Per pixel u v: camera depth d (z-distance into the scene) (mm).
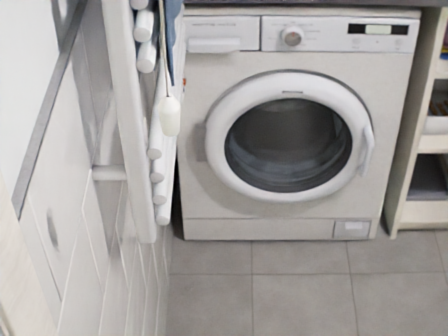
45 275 691
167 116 602
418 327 1901
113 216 1099
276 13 1554
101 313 987
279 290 2008
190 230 2100
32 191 649
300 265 2075
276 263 2082
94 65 941
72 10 851
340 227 2084
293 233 2106
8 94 609
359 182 1944
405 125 1943
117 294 1128
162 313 1830
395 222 2089
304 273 2052
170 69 840
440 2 1496
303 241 2144
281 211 2033
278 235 2113
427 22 1684
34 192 656
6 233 558
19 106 643
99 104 981
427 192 2180
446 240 2135
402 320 1920
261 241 2146
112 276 1084
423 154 2312
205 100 1741
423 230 2168
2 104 593
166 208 1013
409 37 1590
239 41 1590
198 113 1771
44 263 689
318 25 1573
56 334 713
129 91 820
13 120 625
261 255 2105
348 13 1550
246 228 2091
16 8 623
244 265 2078
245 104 1688
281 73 1668
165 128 615
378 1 1500
